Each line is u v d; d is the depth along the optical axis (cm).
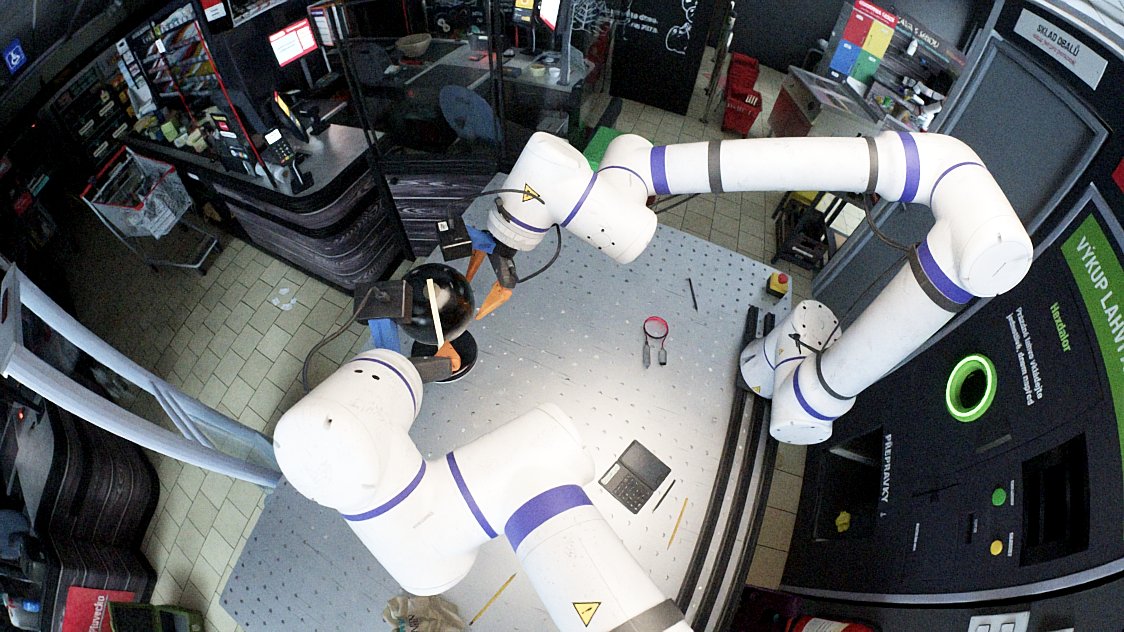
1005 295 63.5
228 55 160.6
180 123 209.4
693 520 85.0
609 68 335.4
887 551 81.1
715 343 114.6
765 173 48.7
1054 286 41.4
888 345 45.3
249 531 138.3
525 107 223.4
